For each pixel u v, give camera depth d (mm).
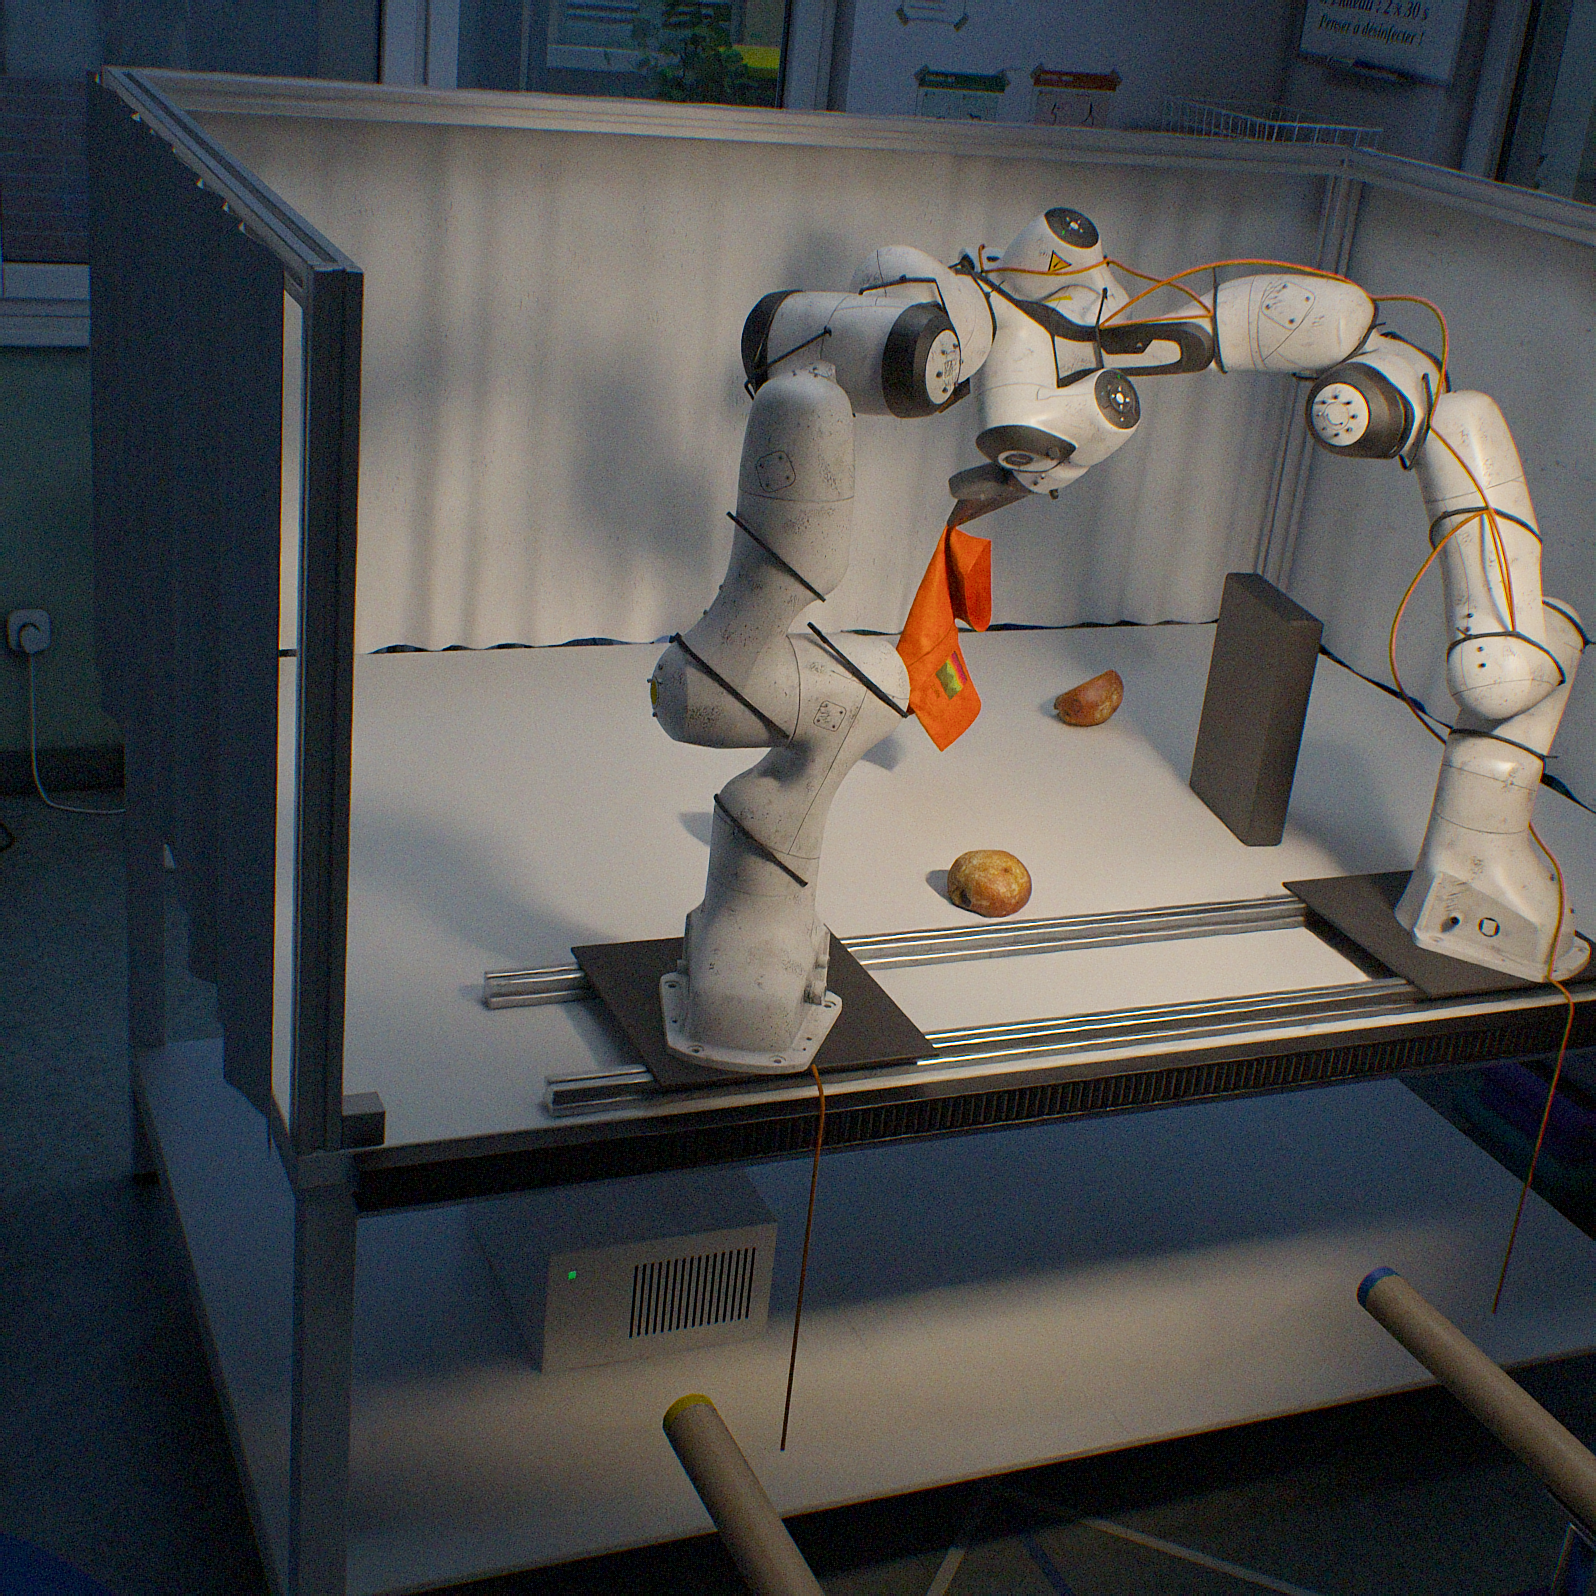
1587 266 3135
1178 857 2861
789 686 2129
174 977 3974
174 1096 3162
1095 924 2576
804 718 2143
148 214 2405
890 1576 2763
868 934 2561
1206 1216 3151
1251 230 3565
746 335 2158
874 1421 2659
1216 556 3773
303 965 1947
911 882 2705
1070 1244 3050
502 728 3032
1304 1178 3273
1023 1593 2760
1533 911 2551
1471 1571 2881
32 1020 3786
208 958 2289
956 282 2222
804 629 3517
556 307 3172
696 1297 2720
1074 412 2457
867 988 2357
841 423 2077
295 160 2966
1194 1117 3405
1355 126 4958
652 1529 2449
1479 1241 3164
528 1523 2438
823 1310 2853
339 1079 2004
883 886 2686
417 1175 2039
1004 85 4904
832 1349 2780
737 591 2115
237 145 2932
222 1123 3111
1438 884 2590
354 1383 2625
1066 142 3323
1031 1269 2985
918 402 2097
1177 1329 2894
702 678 2108
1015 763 3109
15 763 4594
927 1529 2849
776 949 2203
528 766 2918
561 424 3240
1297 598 3821
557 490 3276
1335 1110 3470
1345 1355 2879
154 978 3248
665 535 3378
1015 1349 2818
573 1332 2668
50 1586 2295
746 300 3290
